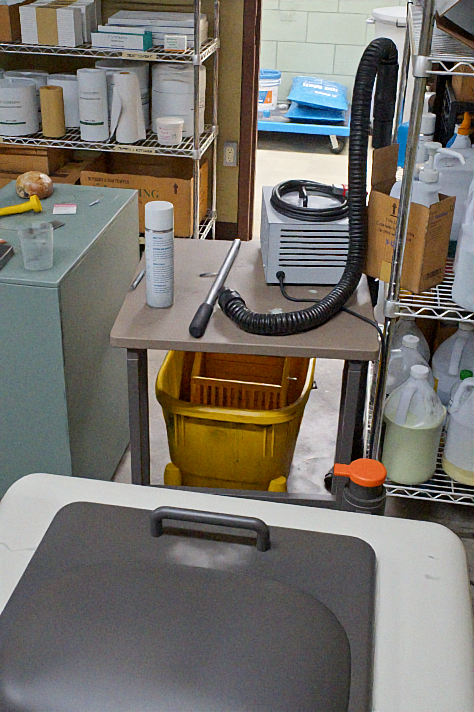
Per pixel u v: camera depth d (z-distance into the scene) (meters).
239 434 2.159
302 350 1.852
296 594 0.861
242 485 2.268
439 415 2.114
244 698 0.739
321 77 6.058
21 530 0.987
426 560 0.961
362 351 1.845
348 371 1.897
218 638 0.791
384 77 1.992
